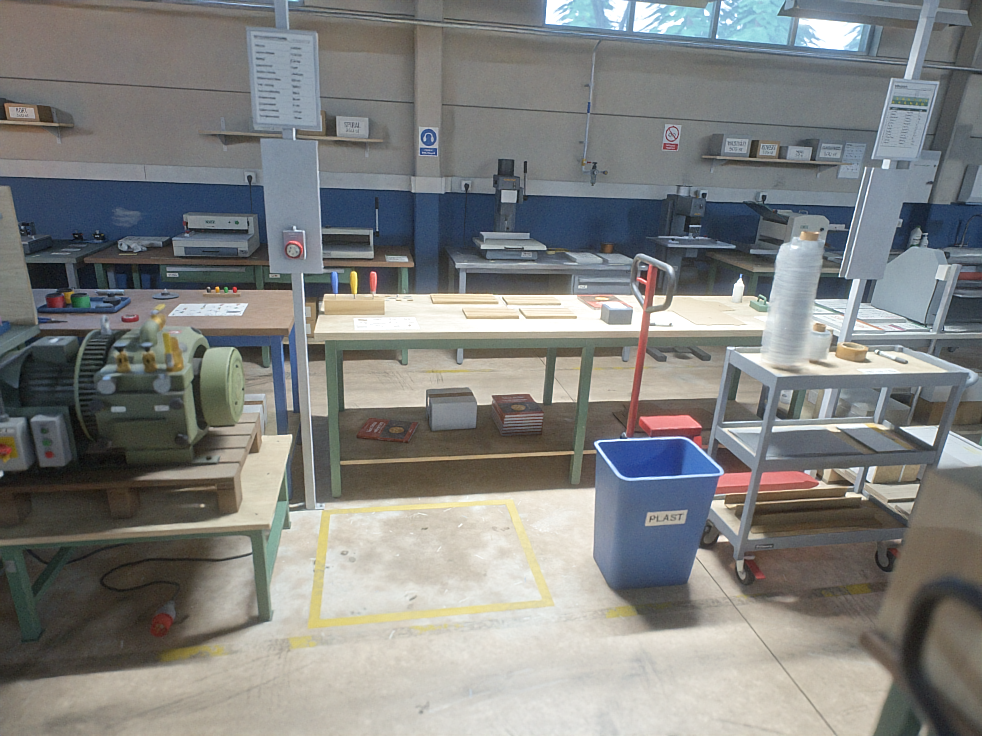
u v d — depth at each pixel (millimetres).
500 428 3247
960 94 5461
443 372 4632
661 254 5280
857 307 2992
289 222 2389
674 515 2310
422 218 4959
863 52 5438
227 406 2060
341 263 4342
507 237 4926
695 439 2750
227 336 2590
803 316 2197
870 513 2620
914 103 2678
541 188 5180
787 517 2543
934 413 3568
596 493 2496
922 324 3384
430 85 4633
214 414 2070
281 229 2393
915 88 2656
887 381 2251
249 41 2155
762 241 5312
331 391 2750
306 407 2666
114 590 2280
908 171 2786
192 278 4237
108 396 1819
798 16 4774
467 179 5047
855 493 2821
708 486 2284
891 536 2529
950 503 873
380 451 2987
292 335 3208
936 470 898
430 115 4705
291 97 2242
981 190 5861
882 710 1023
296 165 2324
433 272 5126
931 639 907
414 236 5047
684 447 2543
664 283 5340
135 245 4293
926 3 2563
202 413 2106
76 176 4541
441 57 4584
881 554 2606
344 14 4310
